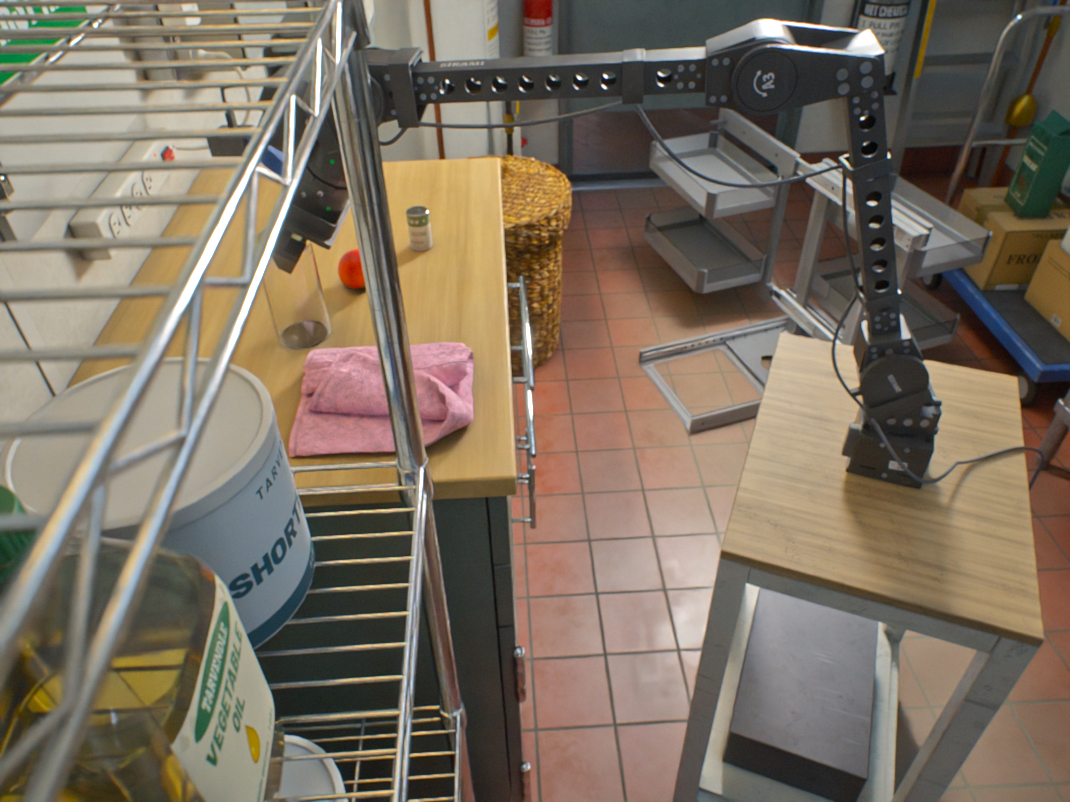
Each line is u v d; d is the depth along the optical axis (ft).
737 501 3.309
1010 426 3.627
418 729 3.875
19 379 2.918
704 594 5.948
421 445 2.225
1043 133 7.386
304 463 2.847
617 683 5.412
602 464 7.009
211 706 1.221
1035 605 2.904
